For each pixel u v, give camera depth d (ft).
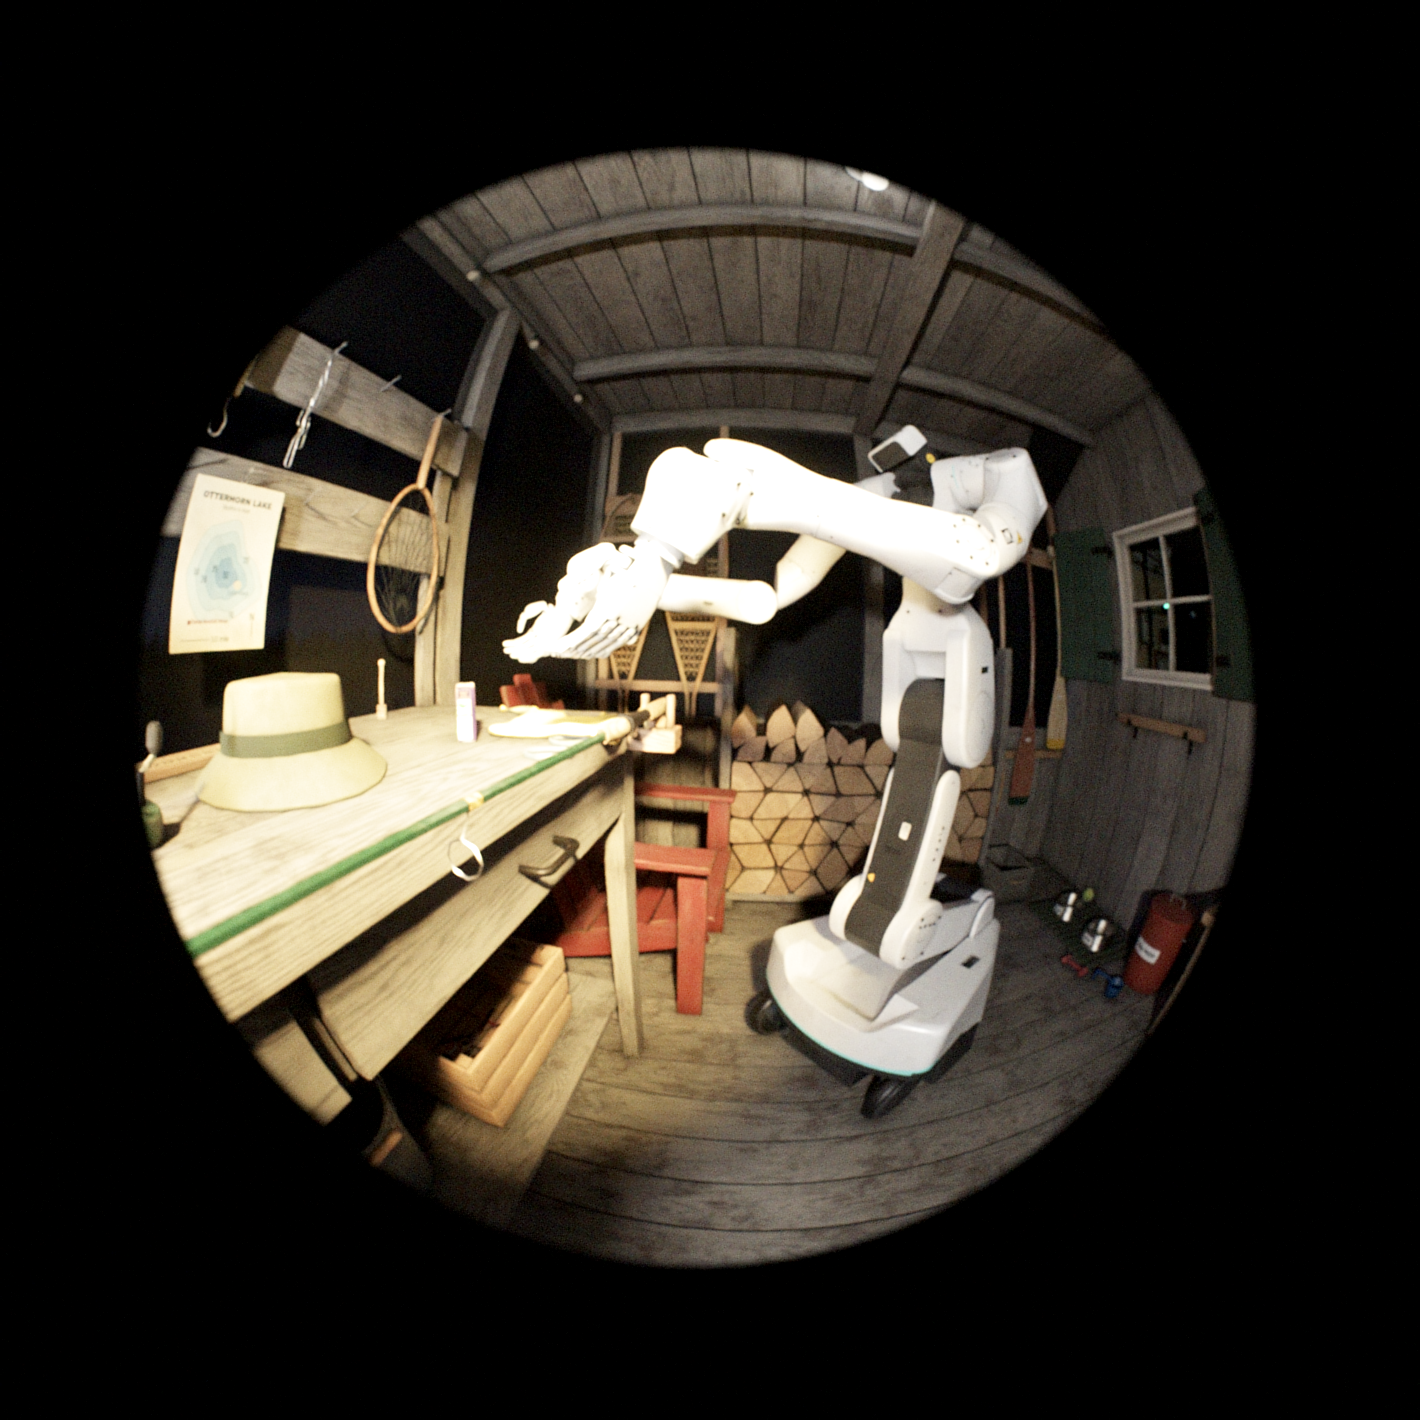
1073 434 3.751
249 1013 0.254
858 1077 2.319
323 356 1.090
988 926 2.858
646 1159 1.777
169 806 0.460
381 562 2.271
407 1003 0.704
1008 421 4.627
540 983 2.221
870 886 2.641
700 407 6.336
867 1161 1.560
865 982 2.803
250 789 0.679
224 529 0.899
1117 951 2.820
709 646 6.550
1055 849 5.774
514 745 1.807
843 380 4.974
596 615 1.478
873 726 6.173
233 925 0.207
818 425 6.154
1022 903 4.893
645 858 3.351
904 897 2.407
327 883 0.388
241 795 0.651
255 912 0.249
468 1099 1.357
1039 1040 2.193
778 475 1.499
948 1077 2.237
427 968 0.821
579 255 2.435
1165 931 1.916
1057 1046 1.981
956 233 1.264
